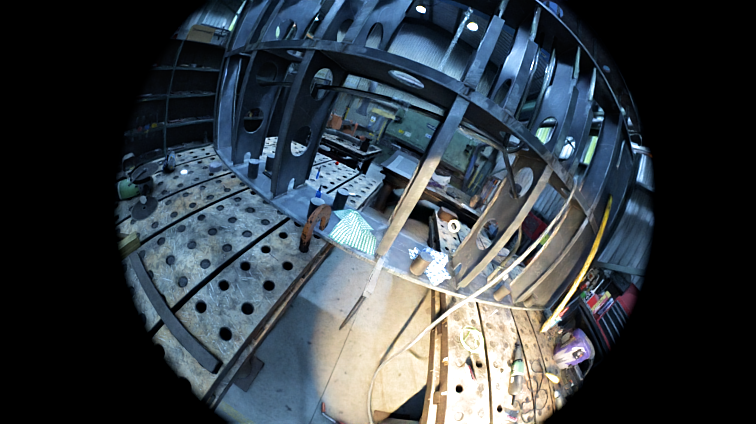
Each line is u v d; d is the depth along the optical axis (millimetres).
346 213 1062
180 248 320
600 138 467
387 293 1618
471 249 919
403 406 614
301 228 813
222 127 925
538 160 598
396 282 1804
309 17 650
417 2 3913
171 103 649
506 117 480
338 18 467
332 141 2811
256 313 368
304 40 487
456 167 5657
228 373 173
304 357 762
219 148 957
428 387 405
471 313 741
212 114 1416
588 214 534
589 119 355
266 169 1052
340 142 2976
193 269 315
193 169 653
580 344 299
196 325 192
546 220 3108
